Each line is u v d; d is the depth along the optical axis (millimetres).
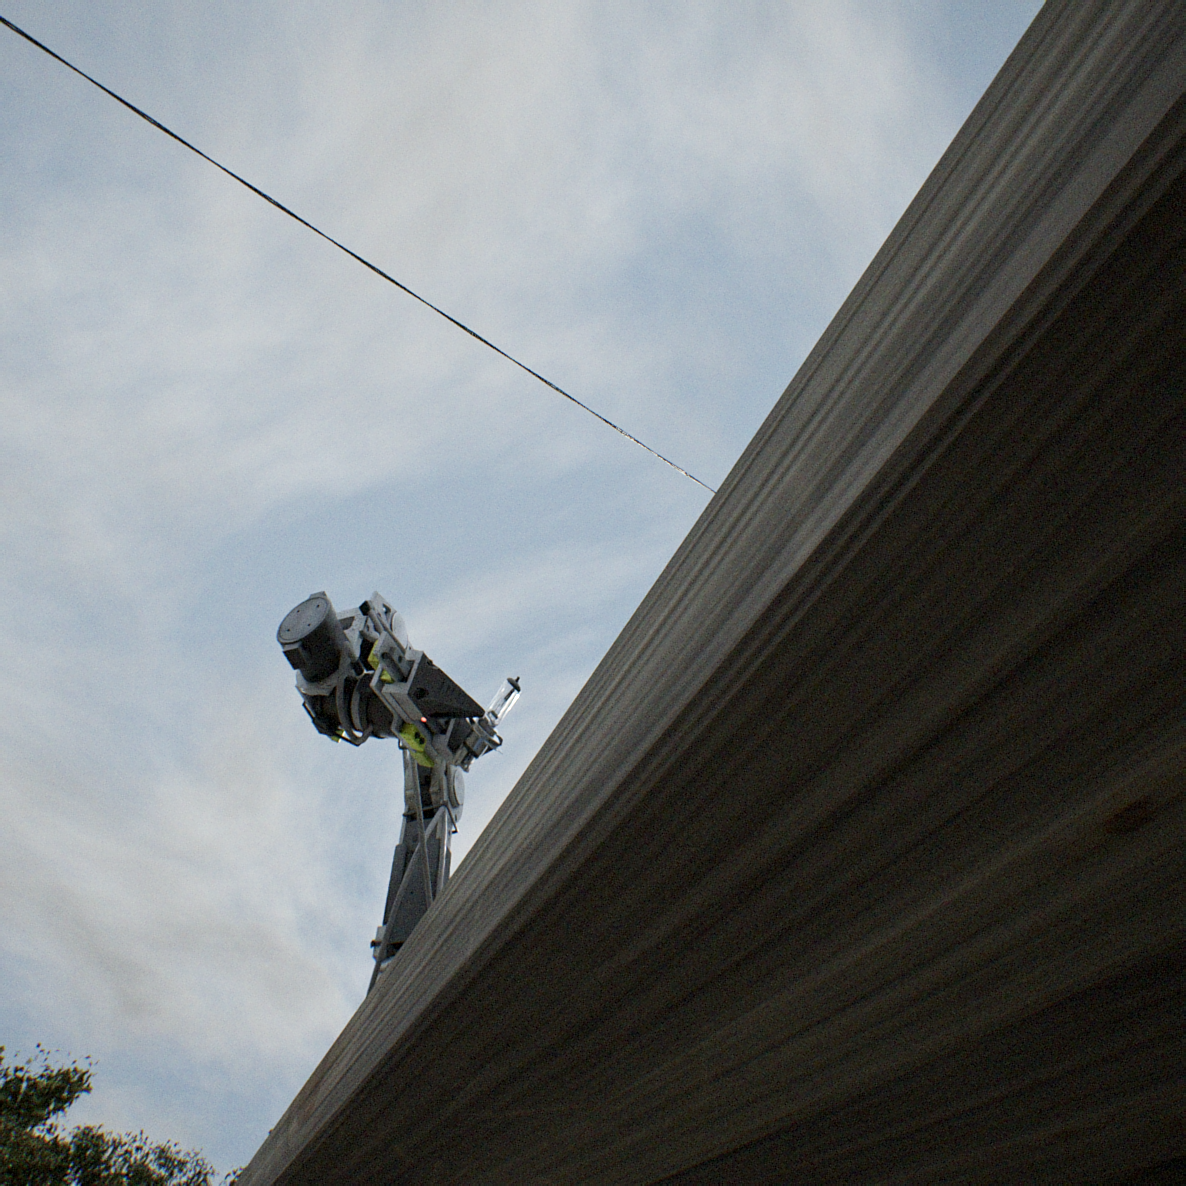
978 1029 124
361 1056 177
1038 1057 131
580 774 104
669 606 96
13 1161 43642
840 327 78
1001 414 54
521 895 108
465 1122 172
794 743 79
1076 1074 136
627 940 109
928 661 71
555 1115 164
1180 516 59
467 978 123
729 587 81
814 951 109
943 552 63
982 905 98
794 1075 141
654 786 85
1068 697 73
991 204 59
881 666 71
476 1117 169
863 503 62
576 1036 134
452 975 127
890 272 71
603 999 123
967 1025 123
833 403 73
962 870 93
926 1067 142
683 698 81
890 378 64
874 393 66
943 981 113
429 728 533
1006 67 64
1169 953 109
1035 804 84
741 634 74
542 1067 145
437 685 469
